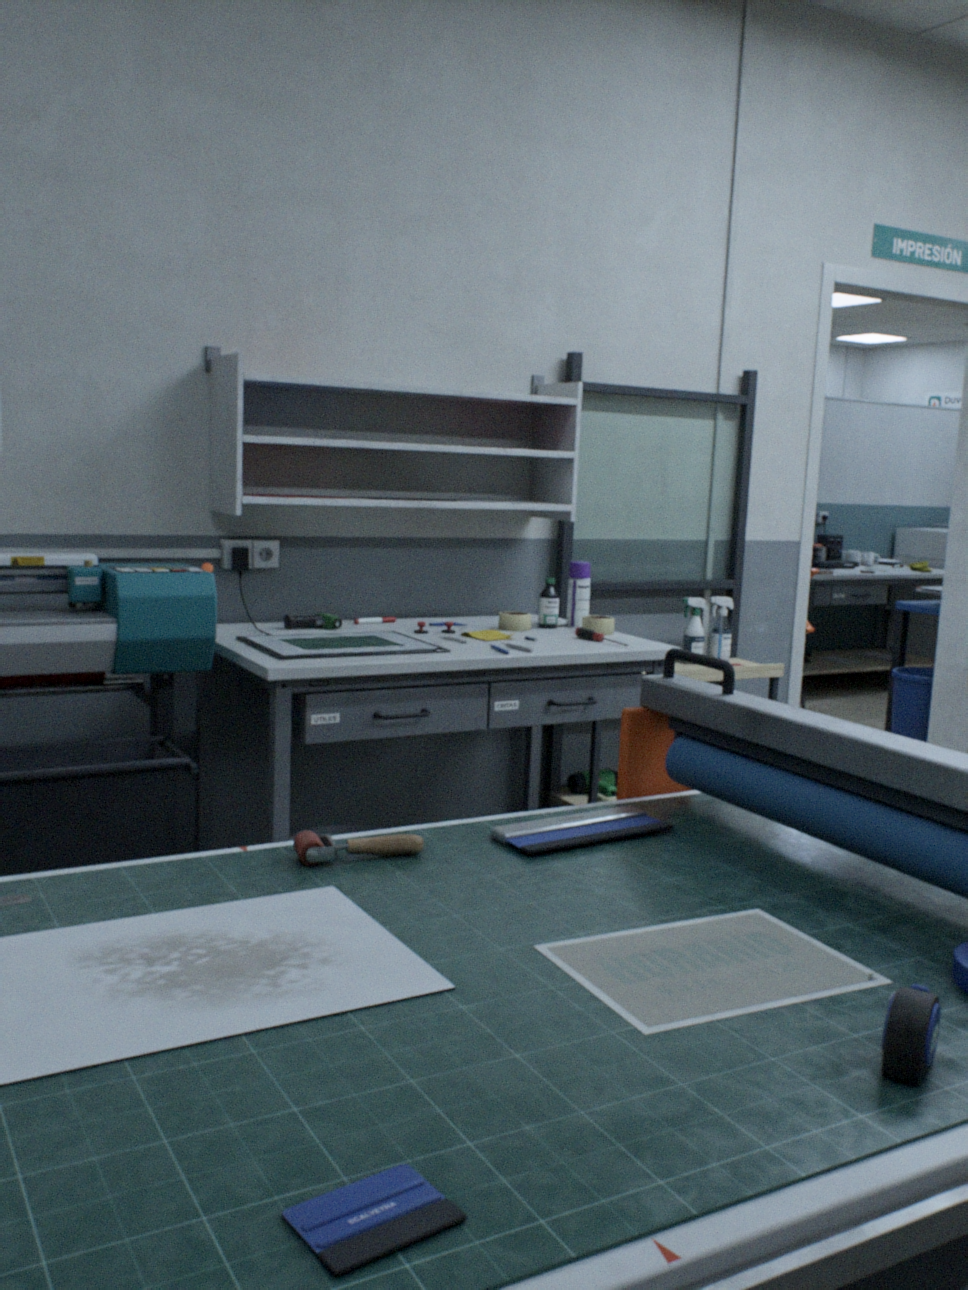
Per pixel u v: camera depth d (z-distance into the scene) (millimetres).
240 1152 853
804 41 4099
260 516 3390
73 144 3003
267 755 3509
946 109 4478
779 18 4032
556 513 3689
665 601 4162
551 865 1498
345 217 3383
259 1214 784
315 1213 781
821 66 4152
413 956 1197
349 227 3393
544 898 1382
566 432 3624
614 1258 762
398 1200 798
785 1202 829
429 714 2901
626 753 1857
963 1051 1053
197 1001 1079
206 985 1112
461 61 3487
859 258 4373
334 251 3382
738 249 4091
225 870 1429
